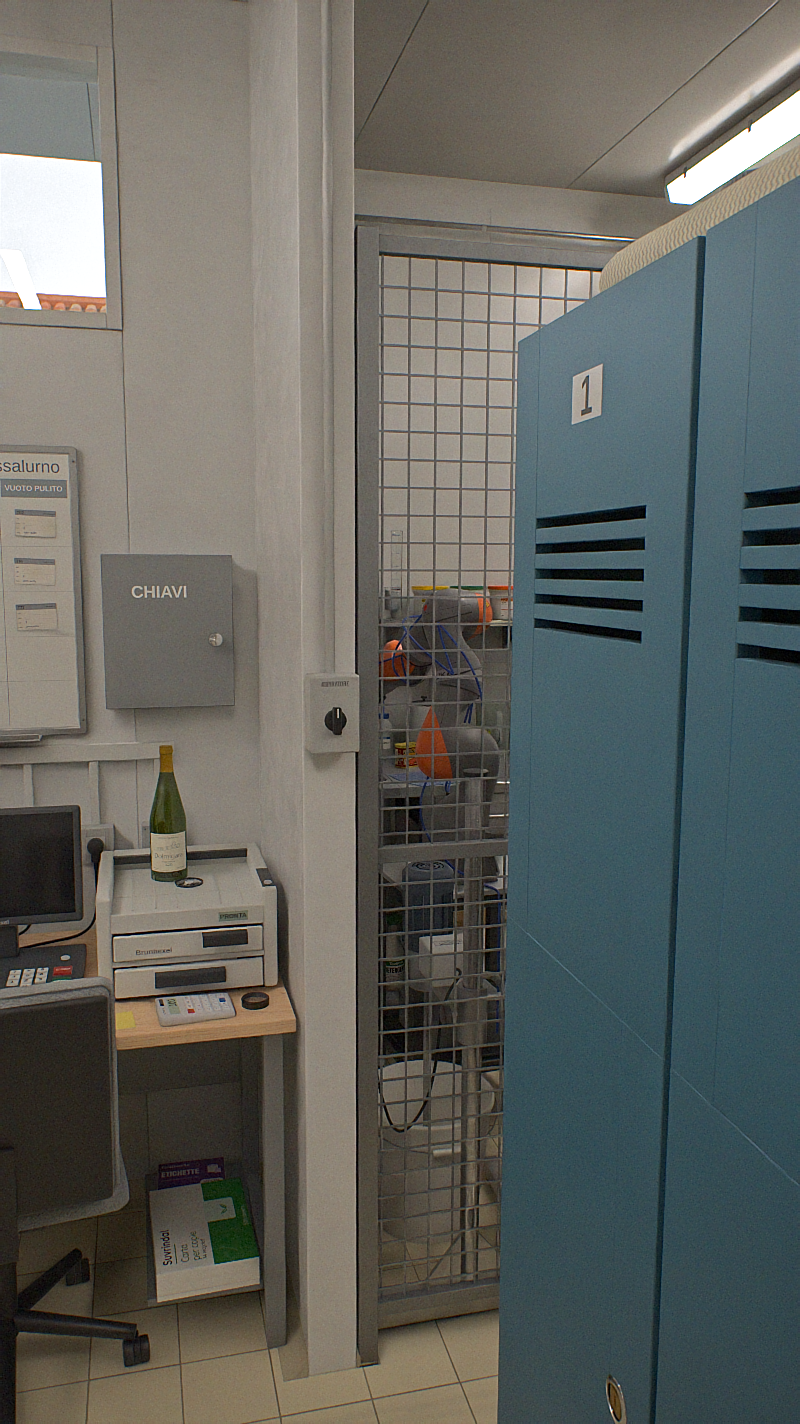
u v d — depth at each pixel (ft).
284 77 6.121
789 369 1.673
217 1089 8.810
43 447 7.743
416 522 12.902
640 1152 2.266
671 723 2.077
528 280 12.824
